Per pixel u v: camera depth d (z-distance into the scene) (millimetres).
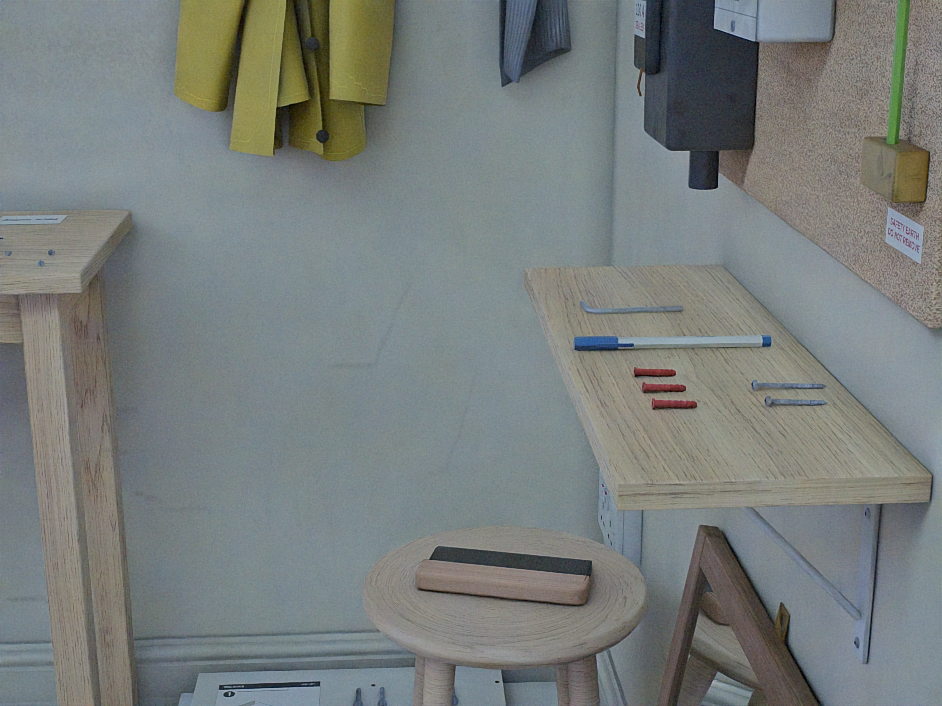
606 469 885
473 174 1987
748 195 1268
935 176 812
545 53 1928
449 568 1577
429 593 1570
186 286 2008
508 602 1548
